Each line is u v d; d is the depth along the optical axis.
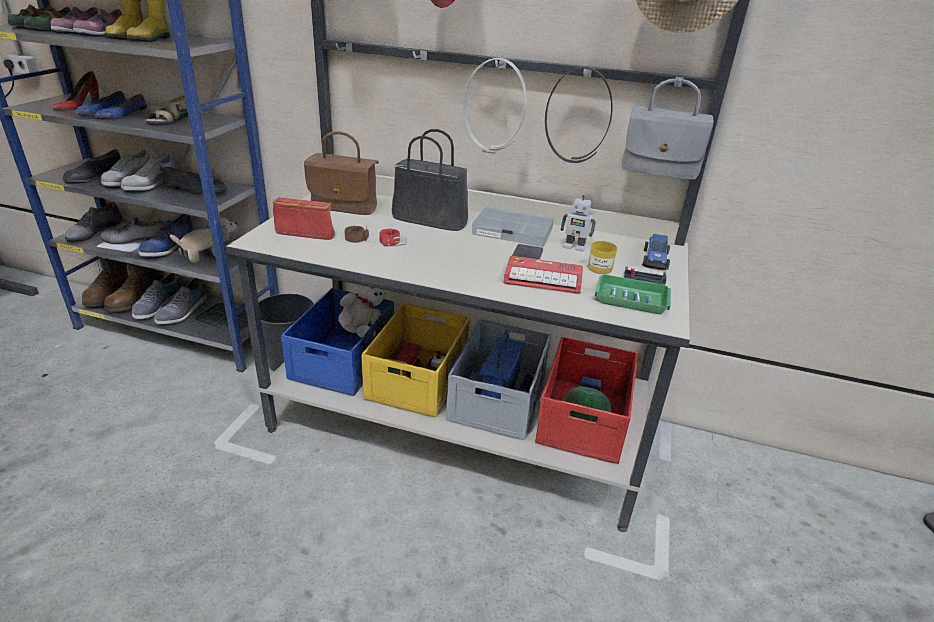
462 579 1.928
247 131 2.512
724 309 2.292
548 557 2.014
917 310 2.078
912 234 1.967
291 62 2.340
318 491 2.206
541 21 1.995
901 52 1.742
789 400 2.395
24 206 3.217
